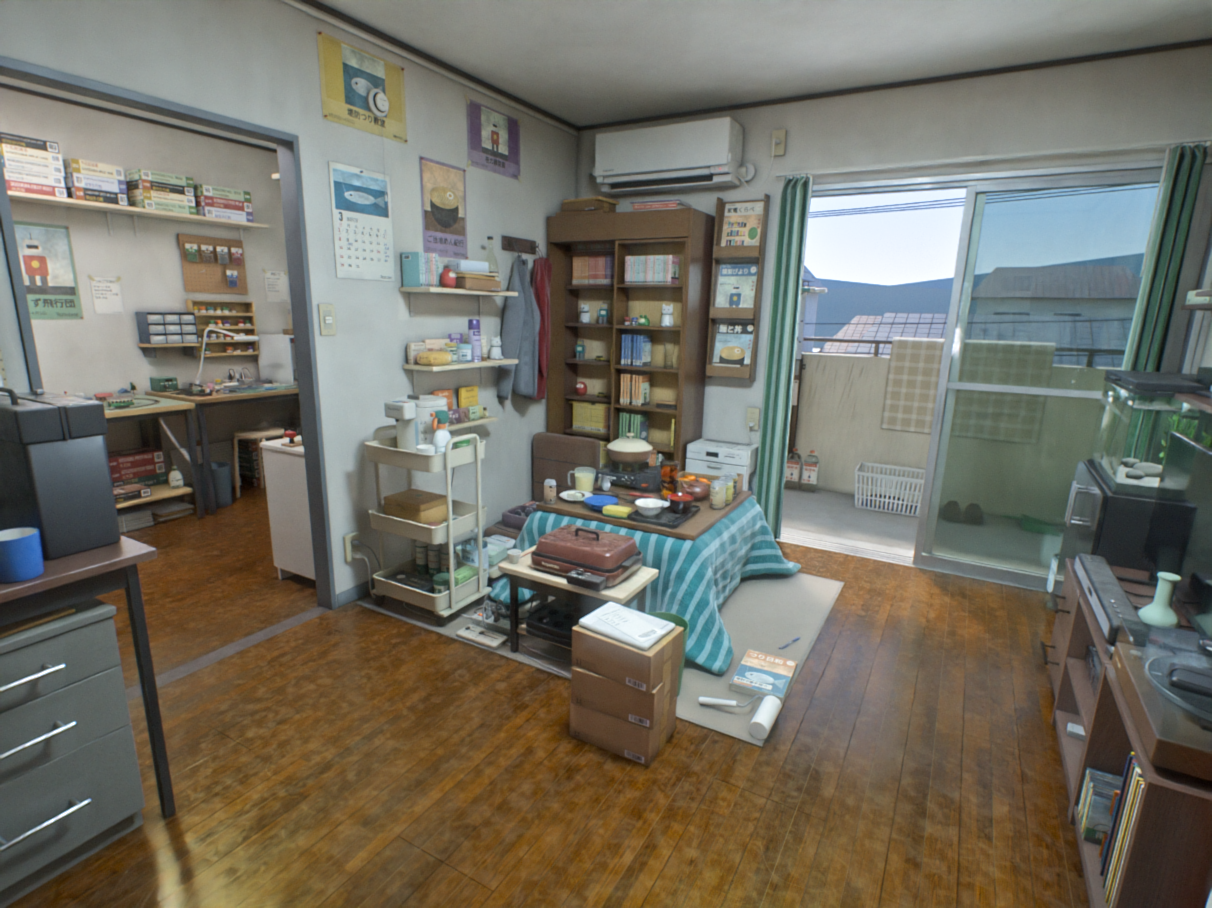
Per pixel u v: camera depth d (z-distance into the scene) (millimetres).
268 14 2182
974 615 2830
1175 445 1976
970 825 1656
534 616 2393
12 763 1330
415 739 1937
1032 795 1766
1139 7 2227
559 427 4065
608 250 3751
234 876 1461
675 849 1562
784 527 3943
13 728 1323
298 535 2896
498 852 1542
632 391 3655
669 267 3411
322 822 1619
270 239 4627
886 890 1463
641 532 2589
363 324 2692
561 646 2478
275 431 4292
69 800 1430
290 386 4400
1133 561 2190
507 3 2302
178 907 1384
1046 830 1646
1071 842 1610
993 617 2815
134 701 2090
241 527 3729
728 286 3532
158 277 4032
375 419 2815
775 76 2950
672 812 1677
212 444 4445
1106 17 2306
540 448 3776
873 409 4624
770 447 3498
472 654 2419
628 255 3626
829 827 1640
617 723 1866
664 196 3660
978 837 1619
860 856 1554
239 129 2164
